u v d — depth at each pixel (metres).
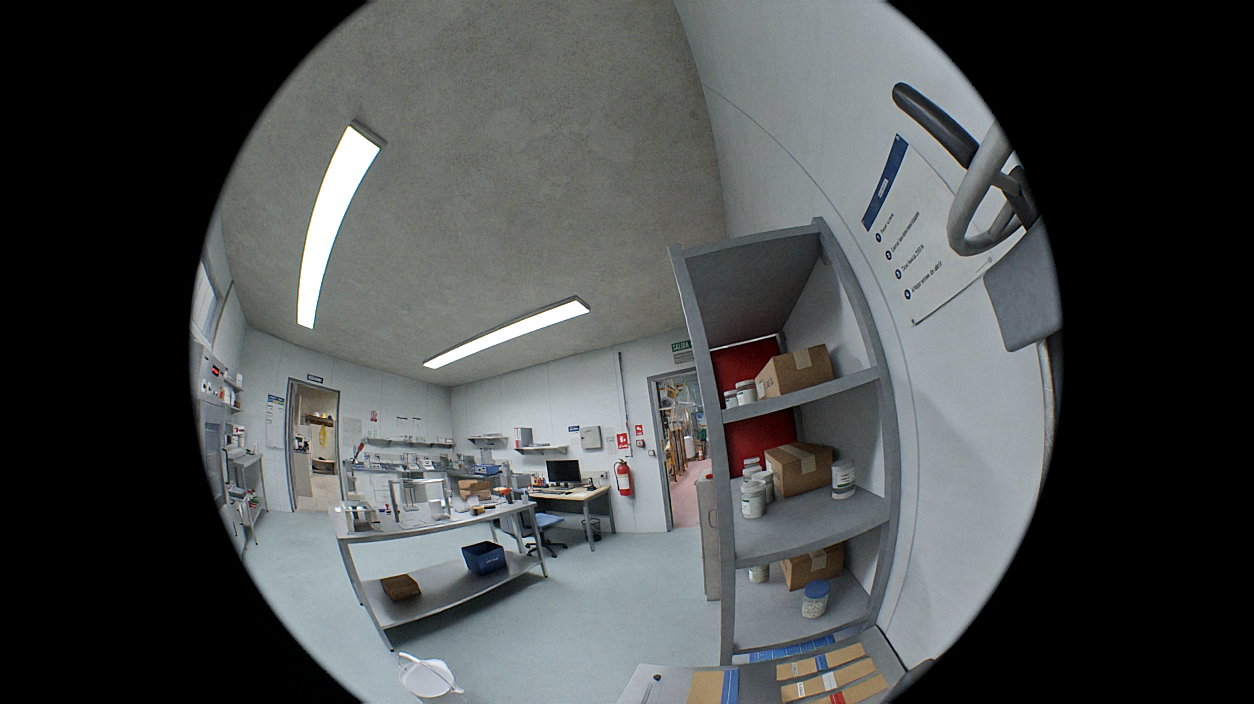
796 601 0.340
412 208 0.985
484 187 1.066
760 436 1.035
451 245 1.401
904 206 0.162
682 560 1.967
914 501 0.187
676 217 1.558
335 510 0.650
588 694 0.390
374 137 0.441
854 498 0.369
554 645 0.787
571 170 1.112
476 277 1.812
